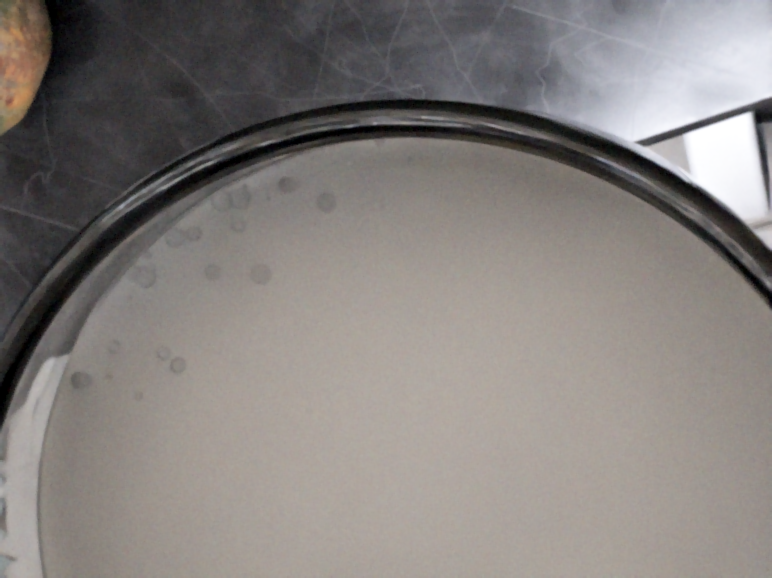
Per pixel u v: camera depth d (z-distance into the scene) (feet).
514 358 0.469
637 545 0.463
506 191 0.469
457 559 0.472
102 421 0.491
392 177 0.474
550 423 0.467
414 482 0.474
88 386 0.490
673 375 0.461
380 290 0.475
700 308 0.459
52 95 1.664
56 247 1.697
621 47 1.528
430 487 0.473
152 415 0.488
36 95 1.668
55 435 0.489
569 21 1.534
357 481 0.477
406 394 0.474
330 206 0.478
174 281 0.486
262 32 1.601
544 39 1.542
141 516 0.489
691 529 0.460
